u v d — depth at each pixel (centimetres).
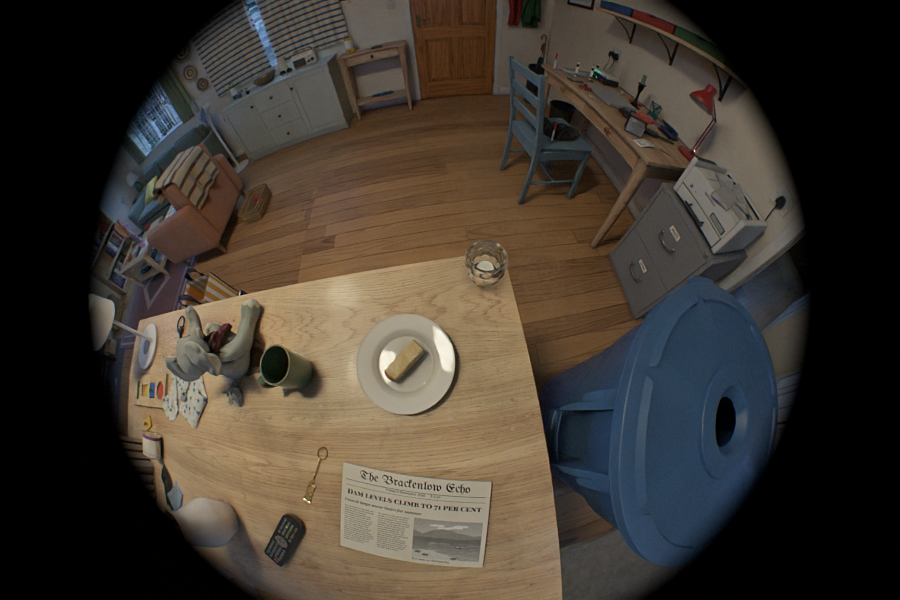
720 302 39.6
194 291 122.6
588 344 122.5
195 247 139.1
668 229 89.8
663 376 35.1
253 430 42.1
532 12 142.9
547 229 155.7
